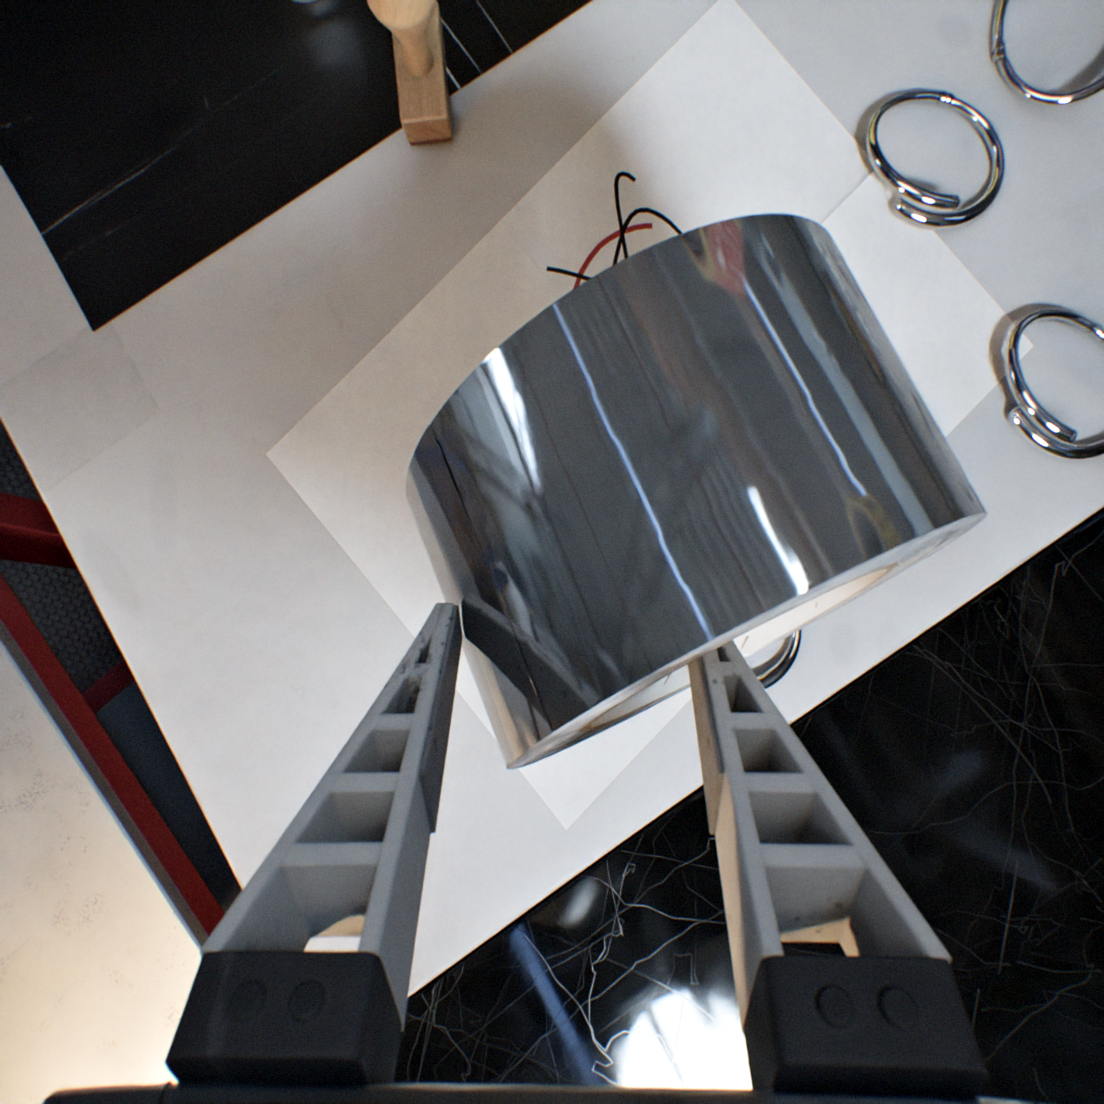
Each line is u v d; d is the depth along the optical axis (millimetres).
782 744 131
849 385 138
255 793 344
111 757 558
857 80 362
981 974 338
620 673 132
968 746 344
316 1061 96
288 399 354
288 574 349
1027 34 363
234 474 352
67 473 353
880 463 134
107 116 361
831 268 153
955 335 354
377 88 362
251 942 112
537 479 140
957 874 341
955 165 359
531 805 343
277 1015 99
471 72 362
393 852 116
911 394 150
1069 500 350
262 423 354
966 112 357
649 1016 338
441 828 342
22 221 360
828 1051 94
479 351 355
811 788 123
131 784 559
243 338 356
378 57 363
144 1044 510
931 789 343
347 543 350
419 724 136
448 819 343
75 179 360
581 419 136
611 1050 337
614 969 339
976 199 358
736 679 144
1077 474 351
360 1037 97
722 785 128
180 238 358
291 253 358
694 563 128
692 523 129
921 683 346
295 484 352
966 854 341
